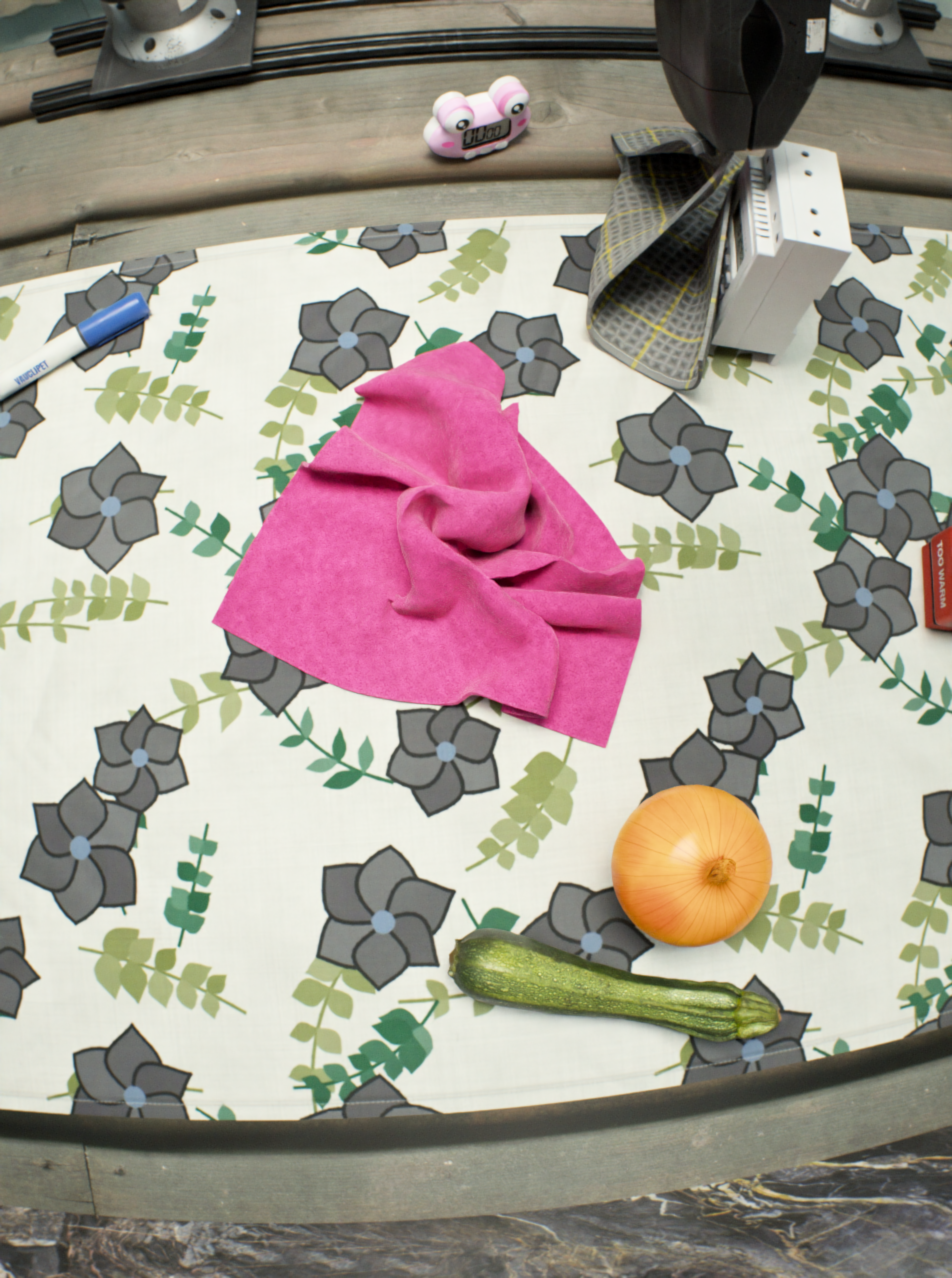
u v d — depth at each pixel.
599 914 0.403
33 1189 0.366
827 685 0.428
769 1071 0.385
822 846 0.409
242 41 0.500
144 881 0.404
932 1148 0.355
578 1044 0.388
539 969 0.364
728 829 0.341
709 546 0.443
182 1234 0.350
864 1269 0.264
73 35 0.517
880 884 0.405
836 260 0.359
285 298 0.476
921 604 0.438
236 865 0.407
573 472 0.452
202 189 0.498
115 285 0.480
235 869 0.406
